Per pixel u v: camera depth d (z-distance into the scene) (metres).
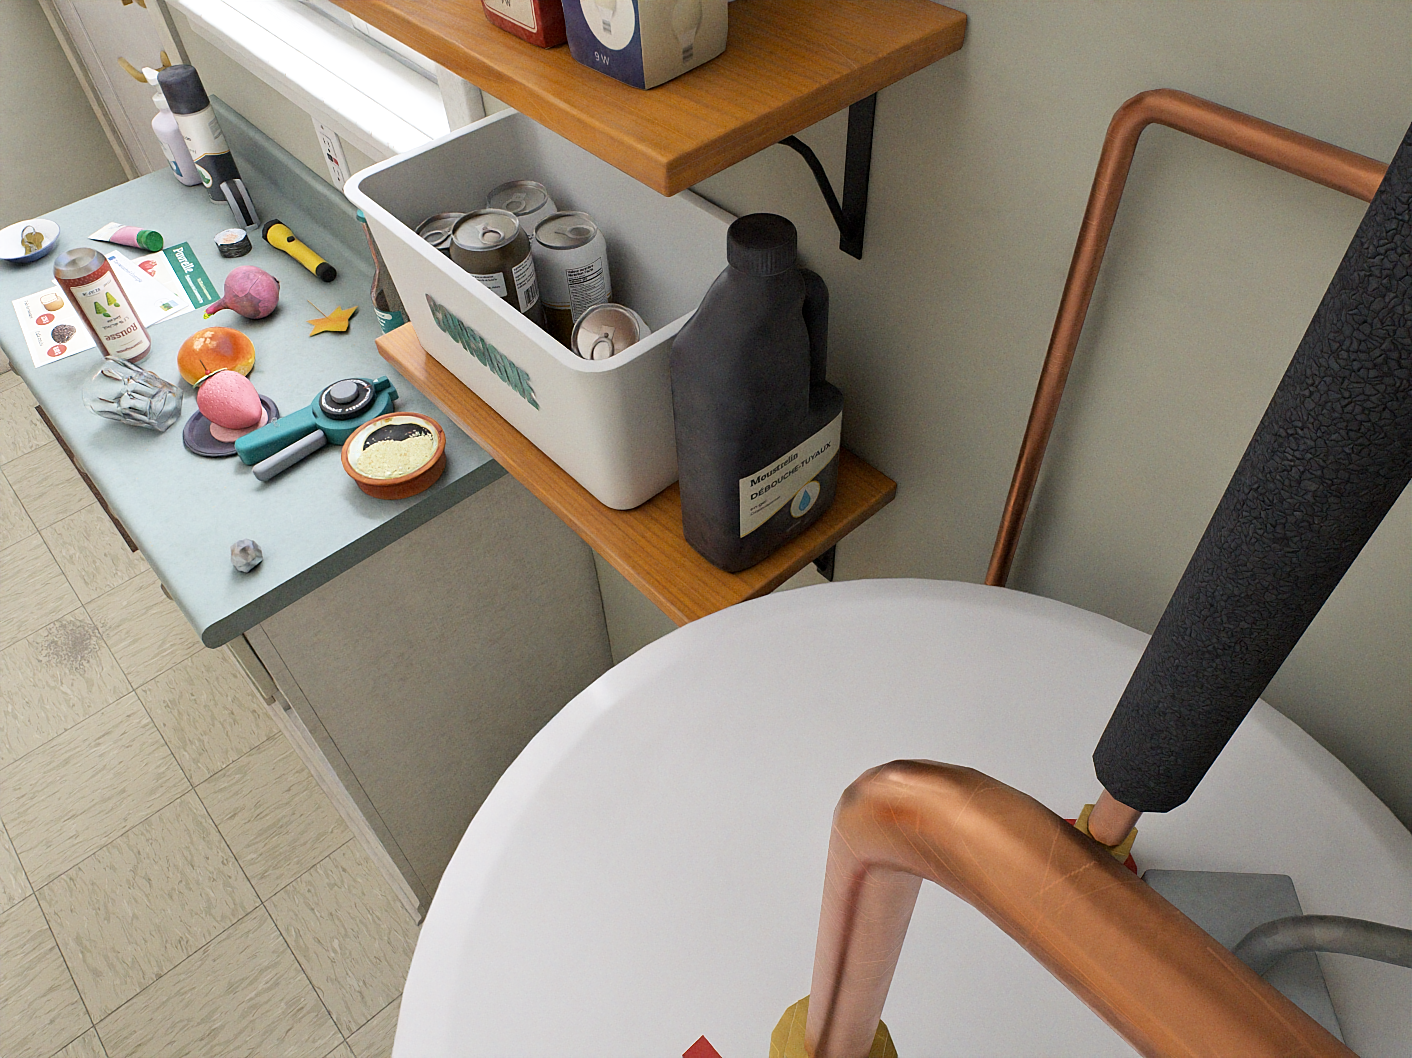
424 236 0.880
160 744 2.046
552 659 1.597
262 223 1.626
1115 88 0.517
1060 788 0.554
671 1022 0.485
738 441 0.673
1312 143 0.438
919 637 0.625
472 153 0.920
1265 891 0.493
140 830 1.925
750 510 0.729
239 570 1.141
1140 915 0.138
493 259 0.809
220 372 1.274
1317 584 0.312
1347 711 0.613
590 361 0.689
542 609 1.504
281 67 1.309
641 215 0.874
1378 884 0.514
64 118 2.622
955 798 0.155
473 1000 0.498
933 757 0.570
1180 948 0.135
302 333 1.432
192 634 2.224
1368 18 0.419
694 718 0.595
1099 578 0.716
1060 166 0.565
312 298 1.486
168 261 1.566
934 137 0.621
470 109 1.026
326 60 1.316
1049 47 0.533
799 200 0.746
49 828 1.936
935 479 0.798
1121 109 0.492
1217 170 0.500
